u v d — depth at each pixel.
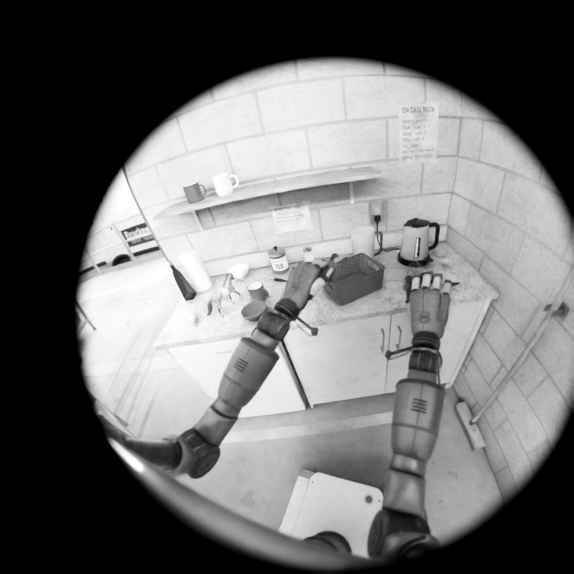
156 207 1.123
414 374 0.647
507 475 1.016
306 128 0.981
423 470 0.508
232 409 0.660
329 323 1.017
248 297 1.199
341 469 1.311
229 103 0.862
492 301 1.068
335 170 1.122
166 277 3.540
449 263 1.173
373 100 0.918
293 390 1.388
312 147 1.039
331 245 1.379
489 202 0.958
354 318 1.011
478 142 0.913
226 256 1.378
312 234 1.342
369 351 1.215
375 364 1.302
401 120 0.981
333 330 1.078
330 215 1.277
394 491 0.474
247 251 1.371
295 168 1.096
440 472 1.221
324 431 1.498
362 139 1.033
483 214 1.018
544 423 0.779
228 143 0.982
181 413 1.693
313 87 0.864
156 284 3.411
